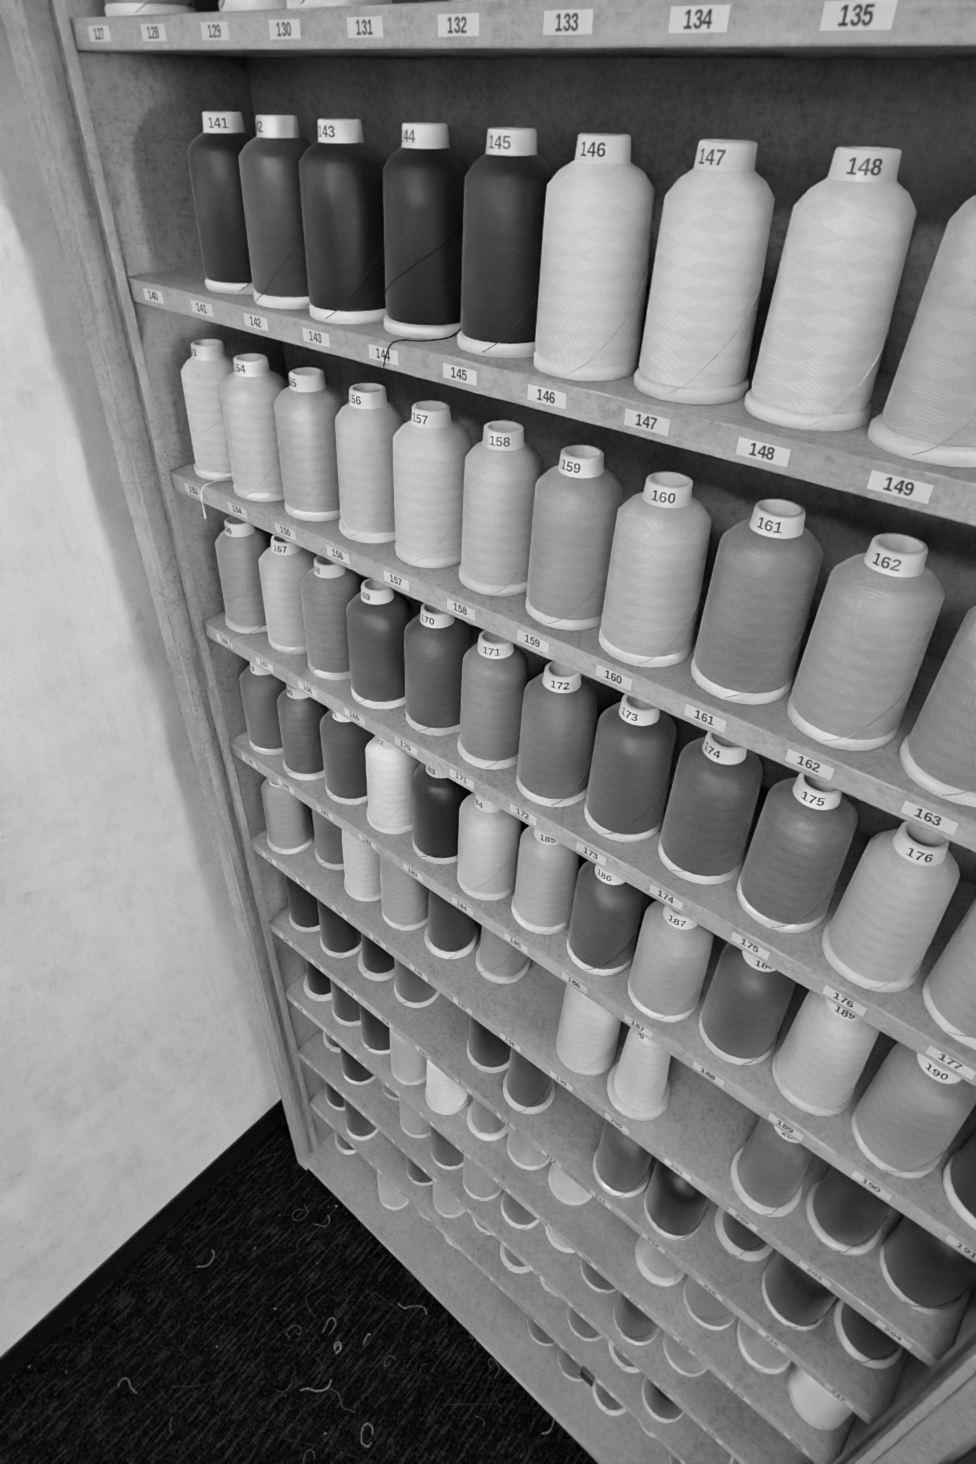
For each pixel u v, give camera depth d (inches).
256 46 19.49
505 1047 38.94
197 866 47.13
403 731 29.25
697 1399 40.31
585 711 24.42
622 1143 33.45
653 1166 36.42
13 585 32.92
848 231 14.20
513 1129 38.13
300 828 41.41
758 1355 35.46
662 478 19.73
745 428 16.16
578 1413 50.00
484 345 19.87
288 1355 53.47
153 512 30.91
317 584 29.68
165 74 25.65
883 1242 28.21
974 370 13.87
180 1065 53.19
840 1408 32.78
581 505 20.38
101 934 43.70
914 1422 25.60
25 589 33.34
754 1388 35.48
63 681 36.22
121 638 37.56
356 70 24.85
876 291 14.72
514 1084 37.59
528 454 22.15
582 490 20.38
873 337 15.24
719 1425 39.54
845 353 15.26
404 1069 45.08
